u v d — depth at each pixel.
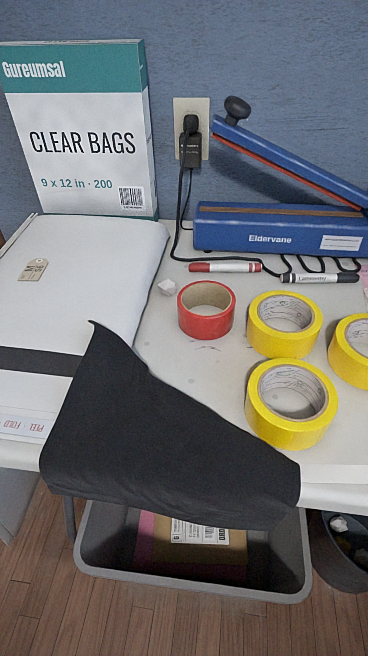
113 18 0.614
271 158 0.607
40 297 0.560
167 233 0.736
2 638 0.889
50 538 1.041
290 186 0.775
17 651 0.871
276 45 0.609
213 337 0.560
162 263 0.712
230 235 0.692
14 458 0.444
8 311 0.540
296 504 0.410
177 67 0.651
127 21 0.614
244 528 0.489
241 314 0.603
